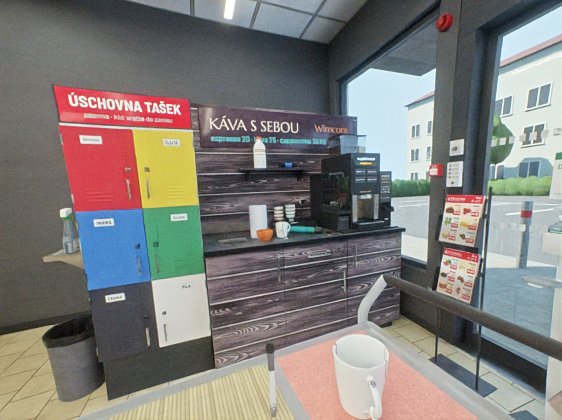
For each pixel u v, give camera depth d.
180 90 2.591
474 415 0.402
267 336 1.679
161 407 0.431
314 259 1.740
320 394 0.443
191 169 1.486
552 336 1.152
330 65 3.124
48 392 1.621
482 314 0.453
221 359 1.578
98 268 1.373
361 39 2.553
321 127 2.275
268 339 1.684
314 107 3.163
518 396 1.460
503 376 1.600
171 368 1.630
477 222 1.358
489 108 1.642
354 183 1.897
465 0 1.630
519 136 1.527
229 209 2.066
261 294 1.625
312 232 1.855
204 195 1.980
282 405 0.425
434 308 2.019
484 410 0.408
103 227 1.358
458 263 1.486
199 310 1.604
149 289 1.480
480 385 1.522
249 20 2.636
